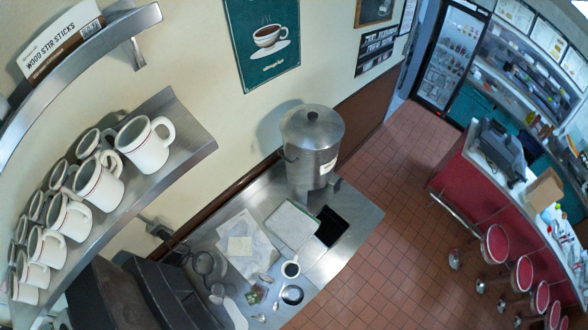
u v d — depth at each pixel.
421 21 2.305
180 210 0.802
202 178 0.797
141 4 0.260
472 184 1.468
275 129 0.966
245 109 0.743
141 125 0.329
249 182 1.092
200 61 0.485
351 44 0.940
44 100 0.104
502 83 1.810
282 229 1.001
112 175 0.307
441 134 2.524
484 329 1.058
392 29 1.114
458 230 1.753
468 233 1.714
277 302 0.814
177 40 0.393
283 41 0.639
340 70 1.036
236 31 0.492
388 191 2.085
